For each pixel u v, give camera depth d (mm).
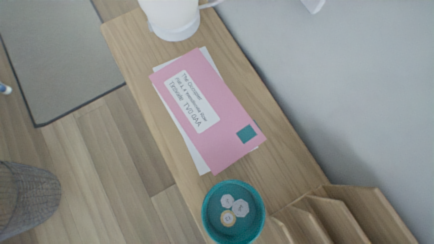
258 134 368
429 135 182
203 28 427
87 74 1278
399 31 163
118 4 1409
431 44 149
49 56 1310
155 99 389
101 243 1058
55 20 1374
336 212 259
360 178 300
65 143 1182
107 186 1125
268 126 377
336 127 292
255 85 397
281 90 383
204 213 305
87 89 1254
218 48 416
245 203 339
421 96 172
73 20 1373
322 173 357
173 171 359
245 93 393
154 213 1091
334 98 267
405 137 204
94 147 1176
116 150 1171
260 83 397
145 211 1093
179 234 1066
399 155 220
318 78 275
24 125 1209
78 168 1148
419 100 175
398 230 223
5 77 1283
